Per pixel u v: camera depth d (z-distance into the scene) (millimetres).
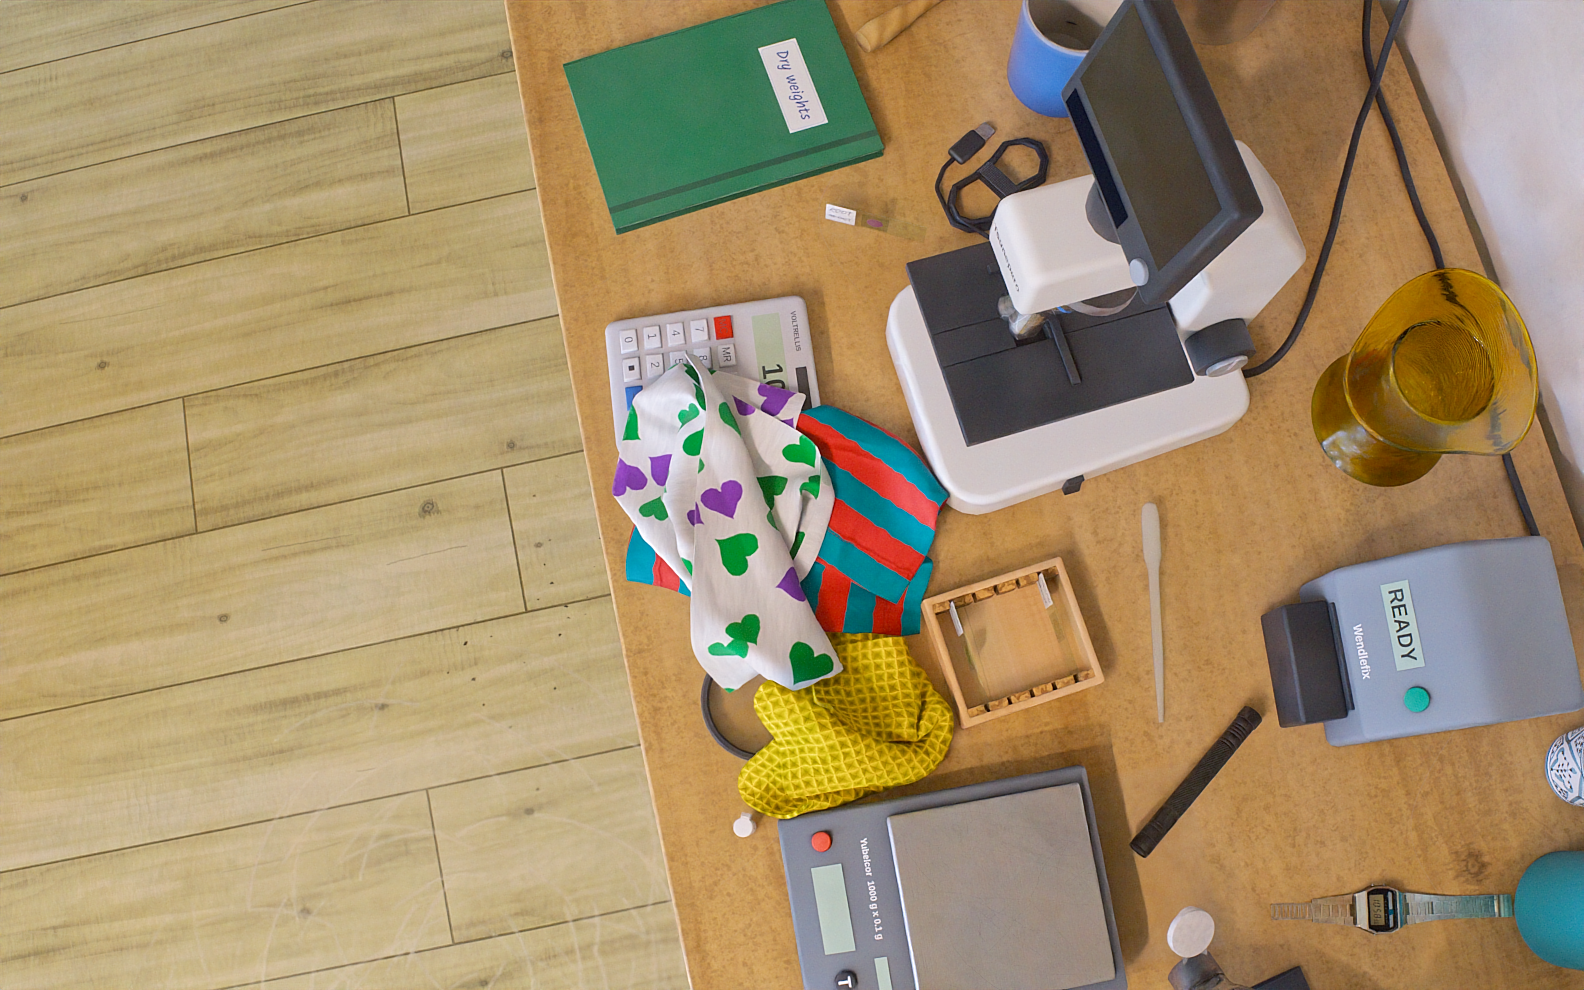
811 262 984
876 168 1003
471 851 1604
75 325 1770
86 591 1680
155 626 1669
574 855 1603
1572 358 932
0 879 1590
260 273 1788
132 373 1753
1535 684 796
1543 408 980
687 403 918
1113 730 901
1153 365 822
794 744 855
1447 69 1006
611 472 945
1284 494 941
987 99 1017
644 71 1008
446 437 1731
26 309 1776
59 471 1719
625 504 921
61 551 1693
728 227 990
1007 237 692
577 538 1699
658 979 1568
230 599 1678
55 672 1654
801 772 852
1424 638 817
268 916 1583
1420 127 1015
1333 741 885
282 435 1732
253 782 1622
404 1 1893
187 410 1740
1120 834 884
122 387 1748
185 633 1667
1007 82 1021
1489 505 940
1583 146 869
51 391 1747
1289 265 766
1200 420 908
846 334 970
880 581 913
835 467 923
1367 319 975
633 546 919
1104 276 692
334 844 1605
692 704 905
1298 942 866
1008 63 1007
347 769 1627
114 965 1566
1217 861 879
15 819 1608
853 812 861
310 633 1668
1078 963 829
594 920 1585
